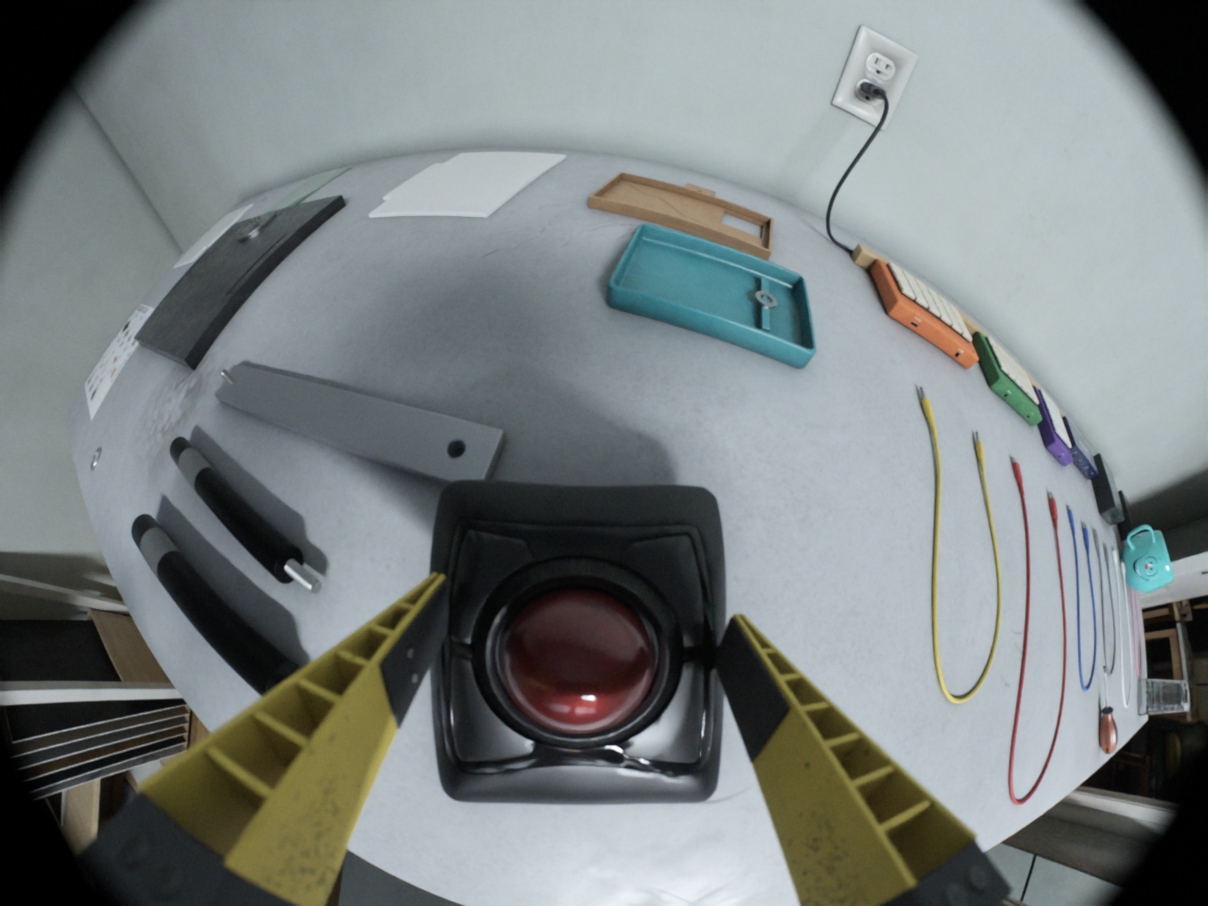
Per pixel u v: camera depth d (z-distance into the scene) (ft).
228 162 0.906
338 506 0.473
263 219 0.818
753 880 0.267
